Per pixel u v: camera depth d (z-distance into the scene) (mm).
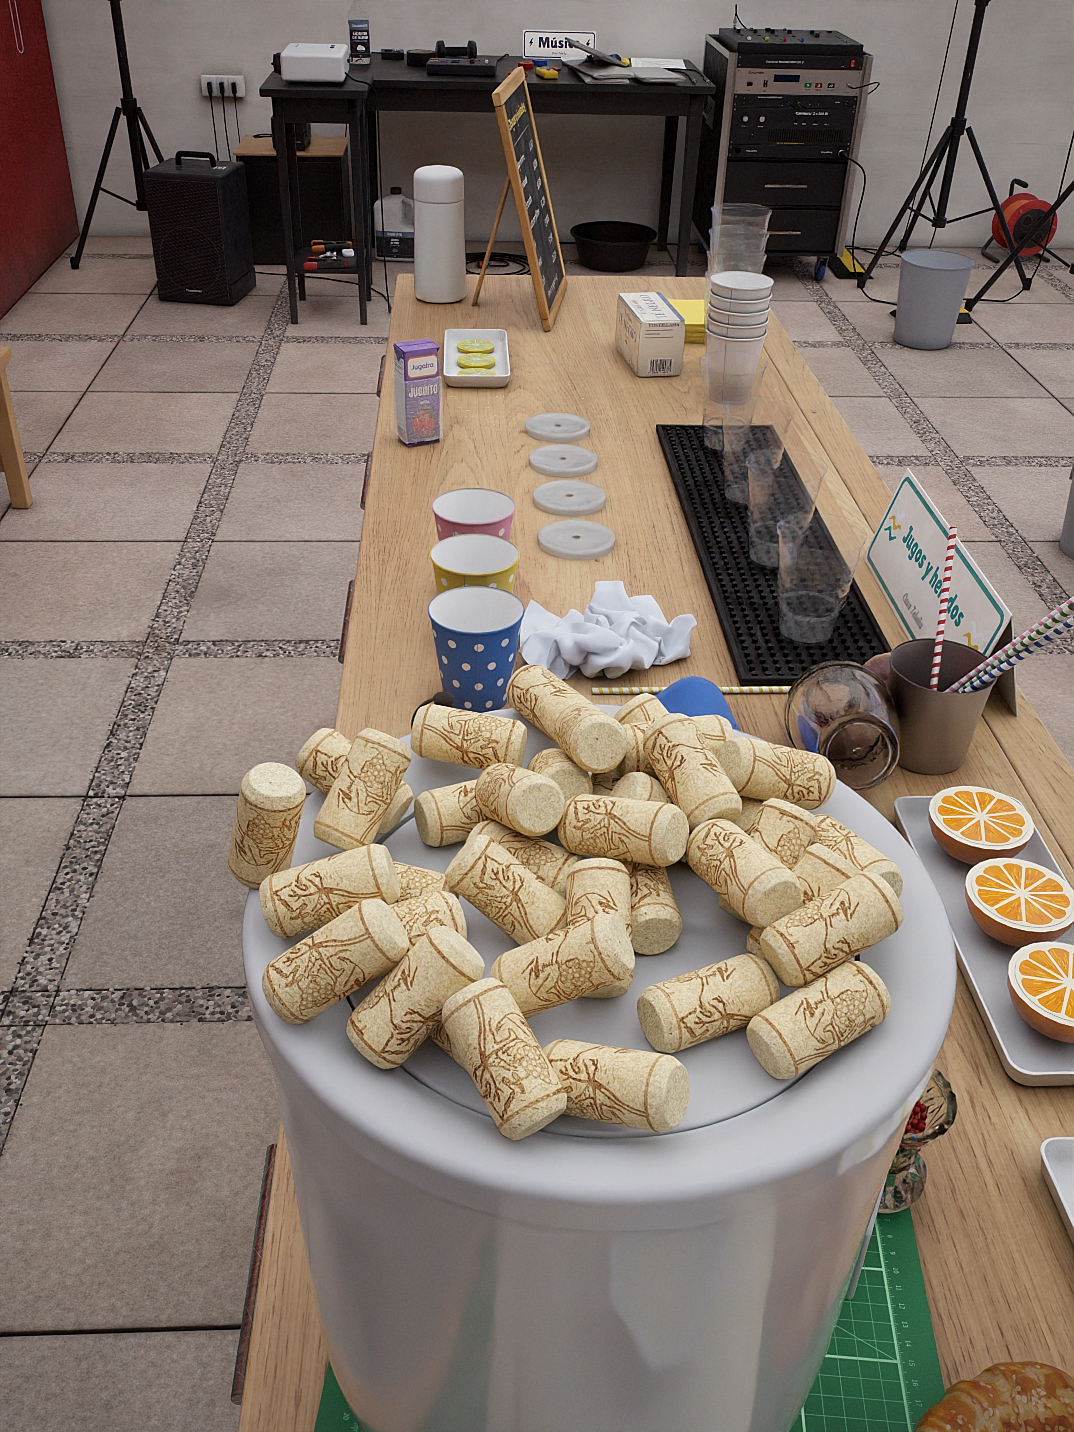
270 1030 405
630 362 1833
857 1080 395
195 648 2899
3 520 3404
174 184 4734
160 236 4850
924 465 3860
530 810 451
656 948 449
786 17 5408
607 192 5766
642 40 5430
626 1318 397
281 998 392
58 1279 1637
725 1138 379
